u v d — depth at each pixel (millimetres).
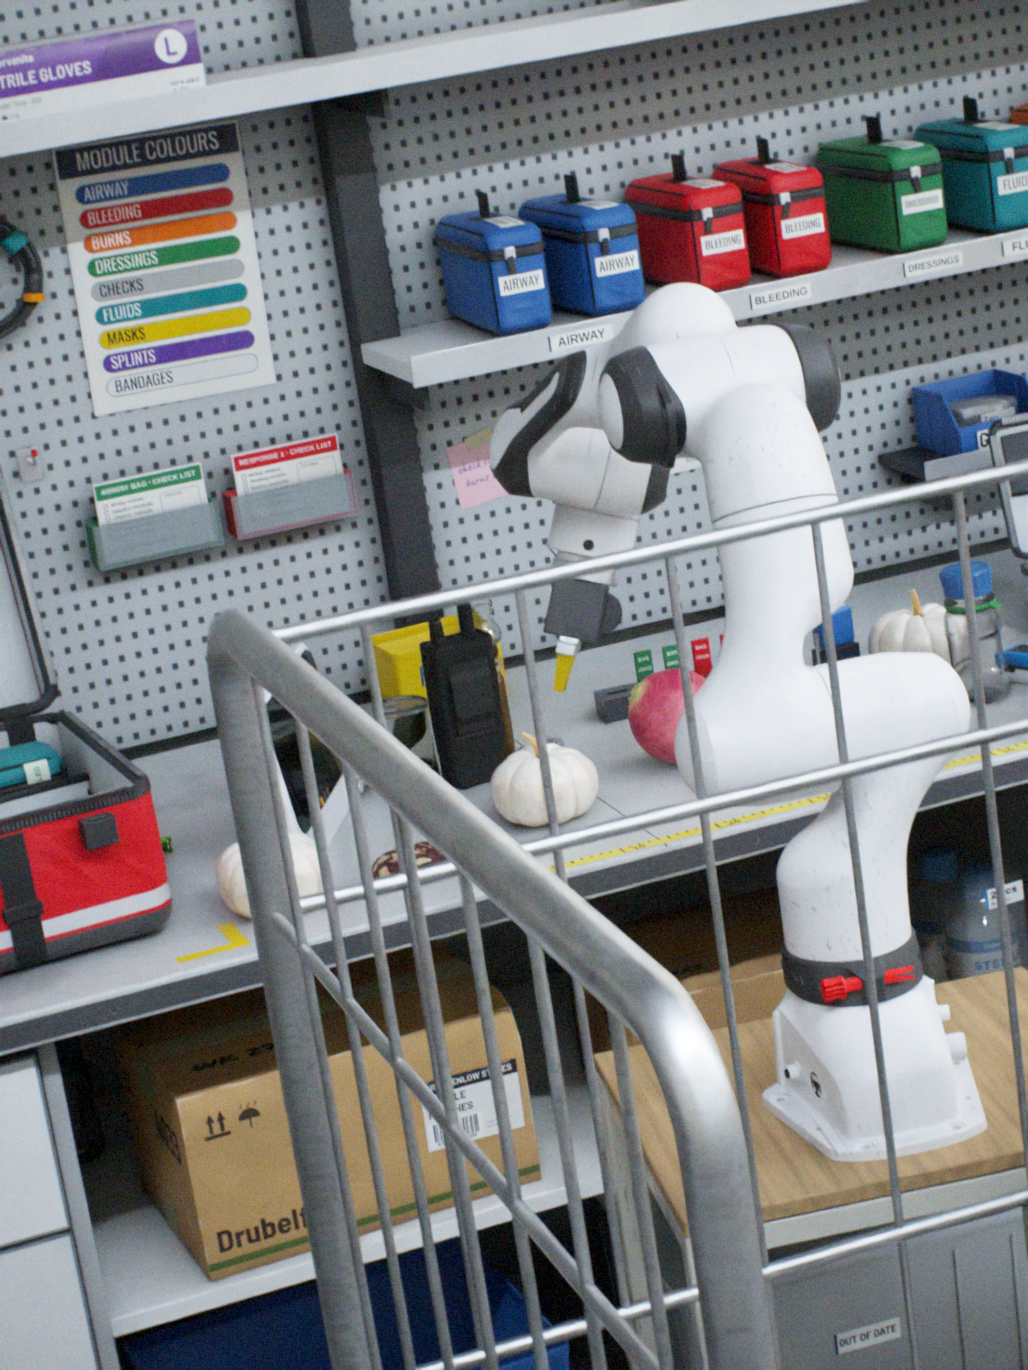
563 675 3227
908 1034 2645
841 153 3585
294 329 3505
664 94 3592
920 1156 2604
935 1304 3301
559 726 3389
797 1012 2702
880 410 3775
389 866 2976
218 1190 3052
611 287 3394
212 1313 3677
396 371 3379
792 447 2638
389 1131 3107
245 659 1571
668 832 3006
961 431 3683
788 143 3658
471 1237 1420
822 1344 3272
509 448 3095
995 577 3709
